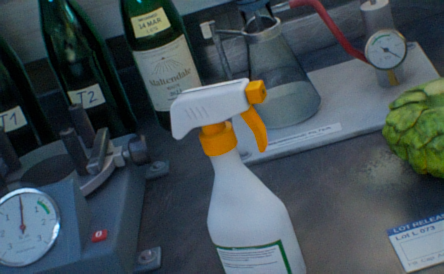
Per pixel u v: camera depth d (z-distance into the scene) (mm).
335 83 1160
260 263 782
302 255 814
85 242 893
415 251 793
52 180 1001
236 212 766
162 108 1189
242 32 1071
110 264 872
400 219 849
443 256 774
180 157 1128
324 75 1195
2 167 1053
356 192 918
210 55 1315
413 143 848
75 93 1183
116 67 1344
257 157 1040
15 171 1063
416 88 902
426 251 788
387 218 857
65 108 1354
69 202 899
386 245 818
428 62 1127
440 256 775
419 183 896
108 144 1047
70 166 1021
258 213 761
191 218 978
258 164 1043
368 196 904
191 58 1176
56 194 907
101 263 871
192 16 1306
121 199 955
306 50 1314
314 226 885
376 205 884
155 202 1039
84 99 1185
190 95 730
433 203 856
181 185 1057
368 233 845
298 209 924
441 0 1280
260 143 731
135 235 960
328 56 1277
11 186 1026
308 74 1215
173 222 982
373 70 1159
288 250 780
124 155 1017
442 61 1140
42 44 1268
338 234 859
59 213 893
